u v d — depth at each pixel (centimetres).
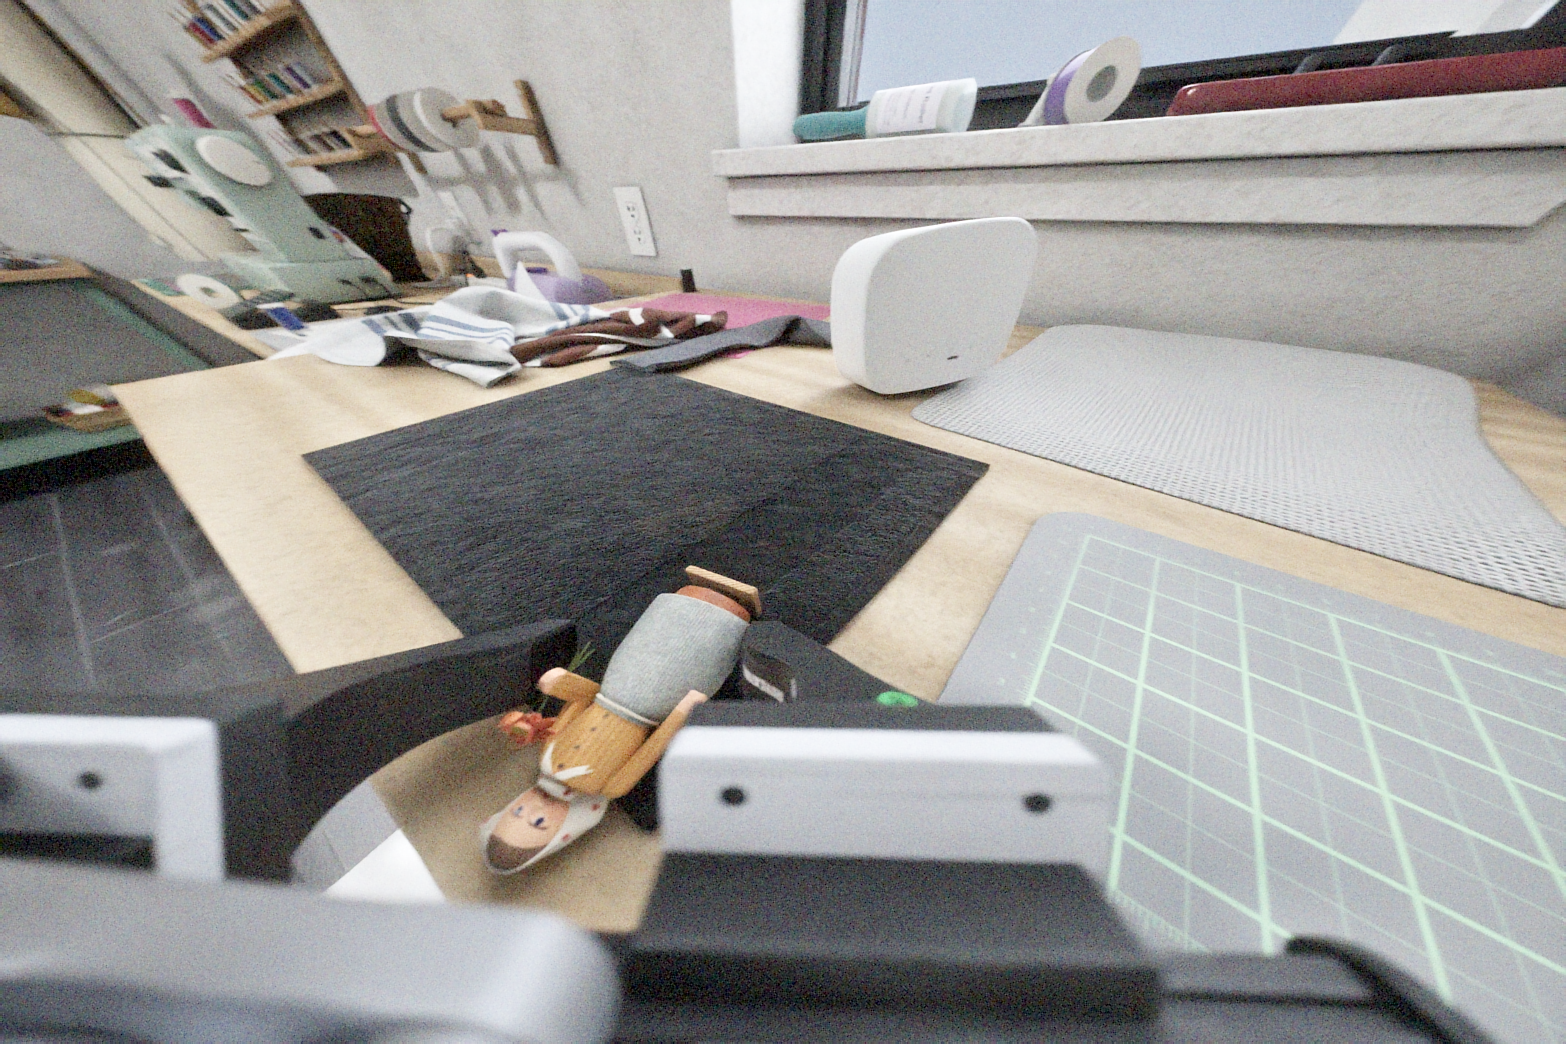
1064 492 19.1
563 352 33.5
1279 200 31.5
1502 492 19.2
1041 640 12.3
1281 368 33.3
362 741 6.8
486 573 14.4
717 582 11.3
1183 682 11.2
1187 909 7.6
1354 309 34.2
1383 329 34.2
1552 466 21.1
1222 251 35.7
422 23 60.6
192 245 109.1
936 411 26.7
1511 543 16.1
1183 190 33.6
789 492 18.5
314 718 5.9
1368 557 15.6
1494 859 8.2
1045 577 14.4
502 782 9.5
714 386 29.4
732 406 26.5
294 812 5.5
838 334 26.1
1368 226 30.9
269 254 70.7
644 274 74.1
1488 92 24.8
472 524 16.6
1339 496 18.8
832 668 7.4
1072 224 39.5
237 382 30.8
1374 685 11.2
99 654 85.5
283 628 12.9
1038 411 26.4
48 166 129.2
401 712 7.5
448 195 87.8
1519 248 28.4
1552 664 11.7
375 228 87.8
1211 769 9.5
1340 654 12.0
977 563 15.3
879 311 22.5
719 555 15.2
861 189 45.7
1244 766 9.5
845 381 31.2
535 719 8.3
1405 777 9.4
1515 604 13.8
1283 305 36.2
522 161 70.3
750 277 63.4
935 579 14.6
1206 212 33.9
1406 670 11.5
